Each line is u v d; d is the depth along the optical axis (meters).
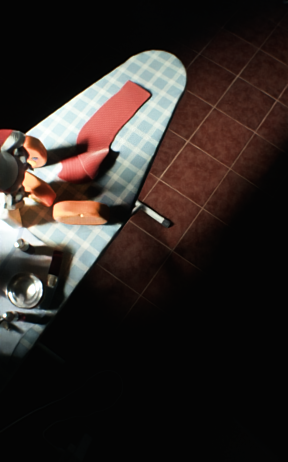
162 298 1.758
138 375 1.675
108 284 1.770
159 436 1.610
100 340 1.710
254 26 2.134
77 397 1.648
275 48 2.097
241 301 1.756
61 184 0.954
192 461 1.439
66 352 1.695
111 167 0.965
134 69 1.036
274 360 1.693
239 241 1.823
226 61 2.066
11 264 0.905
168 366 1.685
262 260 1.802
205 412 1.637
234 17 2.148
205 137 1.949
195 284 1.774
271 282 1.778
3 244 0.916
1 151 0.634
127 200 0.945
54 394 1.649
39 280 0.854
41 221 0.931
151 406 1.642
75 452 1.328
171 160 1.917
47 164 0.966
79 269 0.904
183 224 1.840
